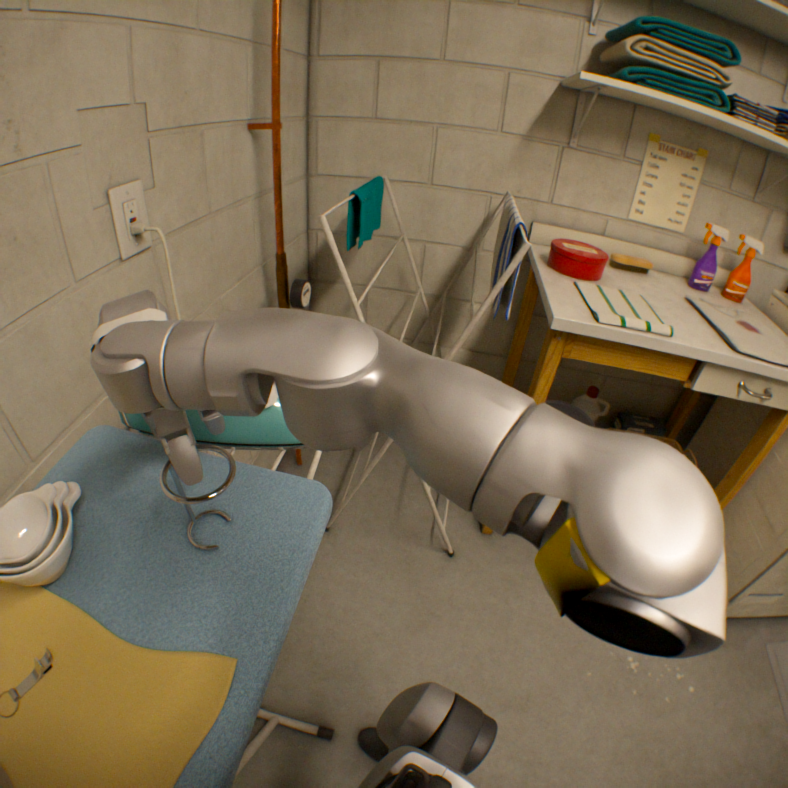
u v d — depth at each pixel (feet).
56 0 1.045
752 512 3.397
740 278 3.551
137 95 1.765
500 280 2.485
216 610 1.062
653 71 2.470
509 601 3.925
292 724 2.772
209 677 0.898
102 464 1.443
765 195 3.337
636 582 0.412
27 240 1.398
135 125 1.844
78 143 1.511
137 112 1.822
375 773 1.011
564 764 2.577
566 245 3.595
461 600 3.927
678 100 2.514
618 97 3.158
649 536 0.431
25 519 1.024
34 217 1.402
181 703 0.827
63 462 1.418
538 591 4.019
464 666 3.361
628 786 2.333
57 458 1.781
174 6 1.726
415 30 3.288
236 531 1.293
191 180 2.481
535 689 3.165
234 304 3.467
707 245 3.874
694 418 5.200
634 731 2.741
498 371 5.445
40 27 1.045
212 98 2.411
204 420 1.451
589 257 3.363
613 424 5.221
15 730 0.631
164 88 1.942
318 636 3.522
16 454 1.510
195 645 0.966
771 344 2.824
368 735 2.762
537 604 3.894
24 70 1.075
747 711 2.665
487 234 4.425
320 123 4.017
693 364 2.887
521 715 2.970
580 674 3.258
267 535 1.295
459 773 0.997
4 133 1.111
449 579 4.122
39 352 1.594
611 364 3.061
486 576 4.164
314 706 2.980
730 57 2.232
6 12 0.870
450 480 0.617
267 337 0.734
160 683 0.855
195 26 1.966
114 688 0.814
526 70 3.332
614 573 0.426
